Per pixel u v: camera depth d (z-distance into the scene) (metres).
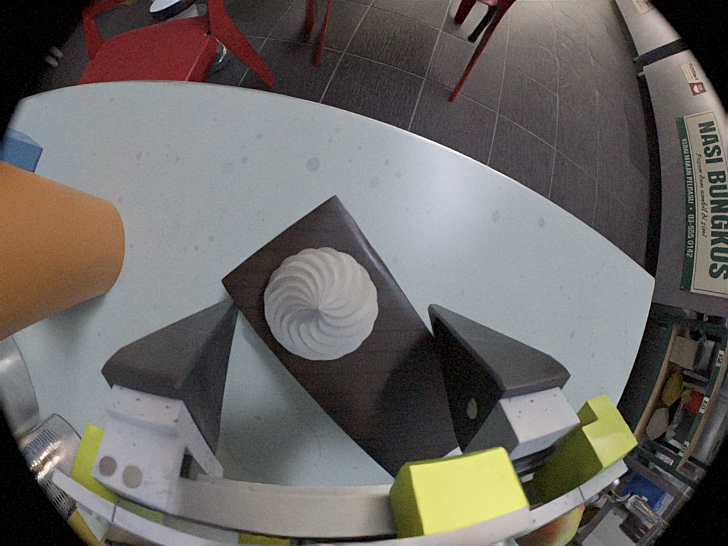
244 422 0.144
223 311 0.096
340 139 0.139
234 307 0.103
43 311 0.062
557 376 0.069
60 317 0.118
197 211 0.132
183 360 0.062
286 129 0.135
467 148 0.920
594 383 0.182
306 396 0.148
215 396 0.077
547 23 0.934
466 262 0.154
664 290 0.925
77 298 0.090
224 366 0.088
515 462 0.062
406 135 0.144
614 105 1.030
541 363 0.075
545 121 0.960
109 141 0.117
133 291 0.129
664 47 0.640
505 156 0.943
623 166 1.054
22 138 0.072
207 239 0.134
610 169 1.036
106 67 0.334
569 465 0.056
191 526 0.143
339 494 0.058
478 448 0.072
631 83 1.060
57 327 0.118
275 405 0.146
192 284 0.135
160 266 0.131
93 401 0.126
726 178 0.460
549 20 0.935
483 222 0.154
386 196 0.145
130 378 0.050
